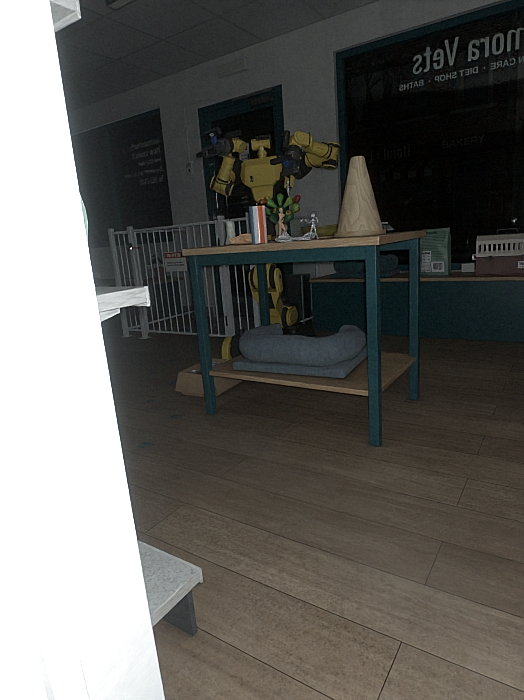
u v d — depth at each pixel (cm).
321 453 176.0
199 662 92.2
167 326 471.0
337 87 378.4
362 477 156.7
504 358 275.3
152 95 480.0
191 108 457.1
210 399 221.8
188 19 348.1
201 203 479.3
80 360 27.8
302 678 87.1
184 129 468.1
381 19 343.1
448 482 149.3
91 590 29.7
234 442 191.5
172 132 477.5
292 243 174.3
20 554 24.2
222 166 259.6
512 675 84.1
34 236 24.9
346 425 199.3
